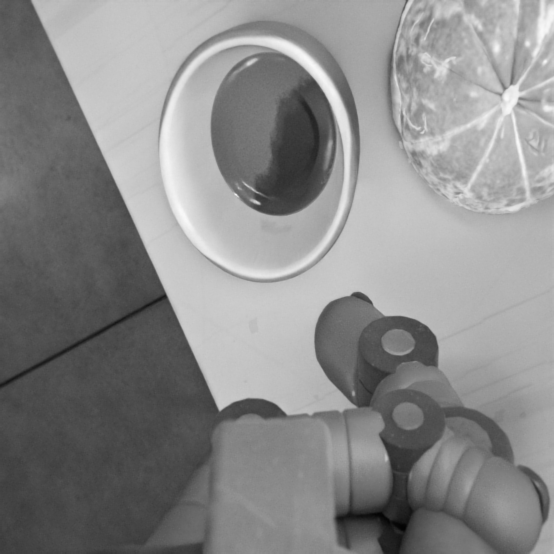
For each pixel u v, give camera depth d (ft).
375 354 0.696
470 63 0.856
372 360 0.690
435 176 0.932
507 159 0.879
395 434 0.579
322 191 1.079
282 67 1.046
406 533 0.577
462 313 1.190
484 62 0.852
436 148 0.905
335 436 0.580
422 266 1.183
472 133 0.874
